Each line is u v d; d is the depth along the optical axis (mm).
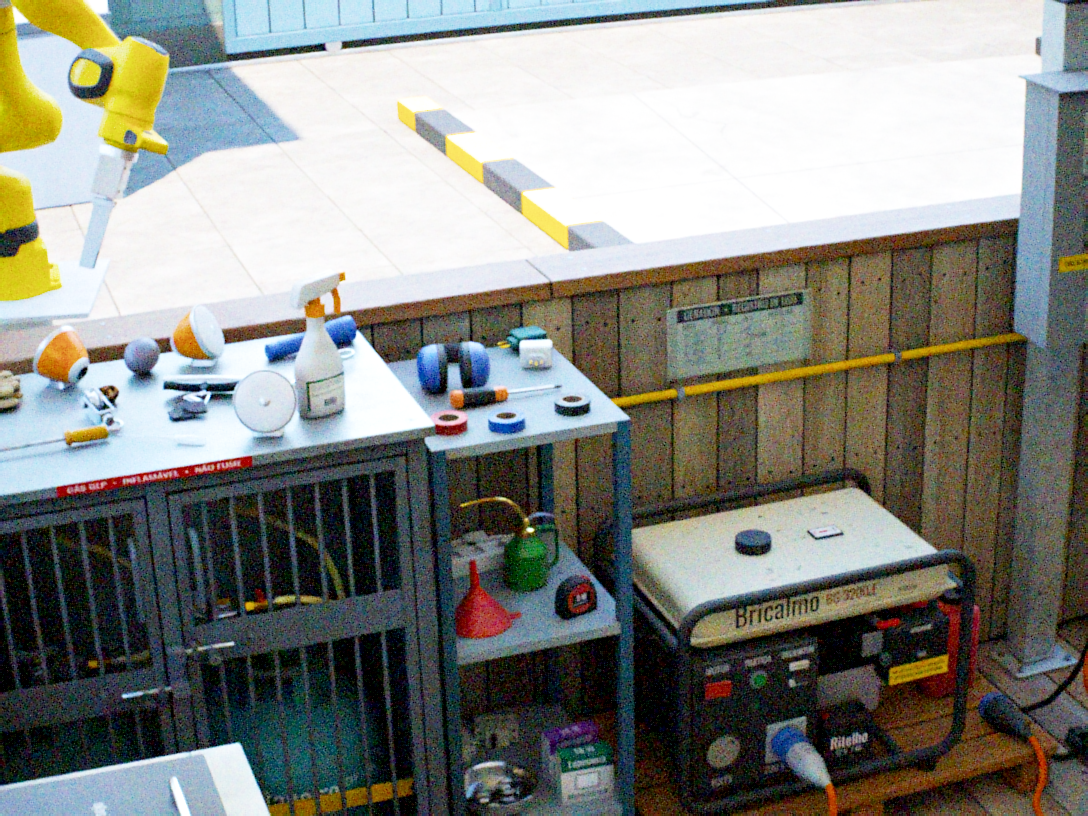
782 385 3876
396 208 7718
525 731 3754
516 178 7697
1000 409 4085
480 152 8100
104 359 3360
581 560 3850
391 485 3246
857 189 8410
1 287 3695
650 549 3598
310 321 3024
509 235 7325
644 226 8008
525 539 3469
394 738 3542
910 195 8359
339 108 9415
